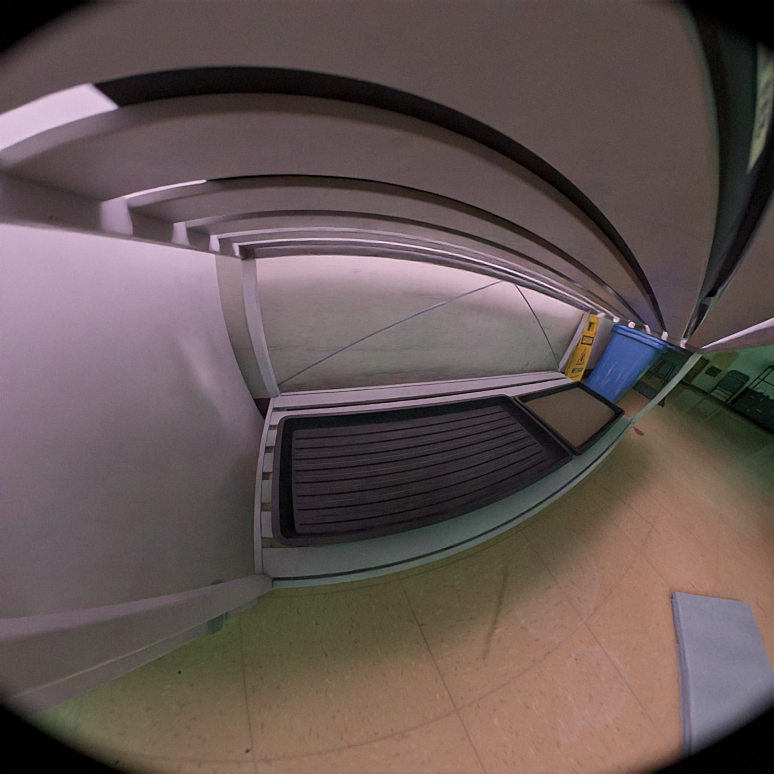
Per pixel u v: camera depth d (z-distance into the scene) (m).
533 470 0.283
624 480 0.344
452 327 0.551
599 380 0.832
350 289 0.407
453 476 0.283
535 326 0.638
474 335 0.592
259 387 0.513
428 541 0.184
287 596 0.135
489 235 0.137
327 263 0.349
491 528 0.197
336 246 0.277
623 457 0.438
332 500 0.228
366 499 0.234
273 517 0.164
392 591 0.169
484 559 0.225
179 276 0.155
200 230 0.098
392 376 0.620
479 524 0.206
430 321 0.520
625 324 0.436
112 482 0.058
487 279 0.462
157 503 0.091
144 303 0.111
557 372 0.789
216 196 0.052
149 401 0.127
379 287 0.421
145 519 0.068
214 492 0.190
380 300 0.445
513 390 0.588
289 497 0.216
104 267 0.054
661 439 0.493
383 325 0.495
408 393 0.530
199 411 0.223
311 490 0.236
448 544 0.178
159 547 0.062
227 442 0.286
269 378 0.419
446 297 0.479
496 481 0.265
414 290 0.446
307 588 0.158
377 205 0.099
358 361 0.550
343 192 0.076
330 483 0.256
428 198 0.085
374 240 0.232
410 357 0.588
